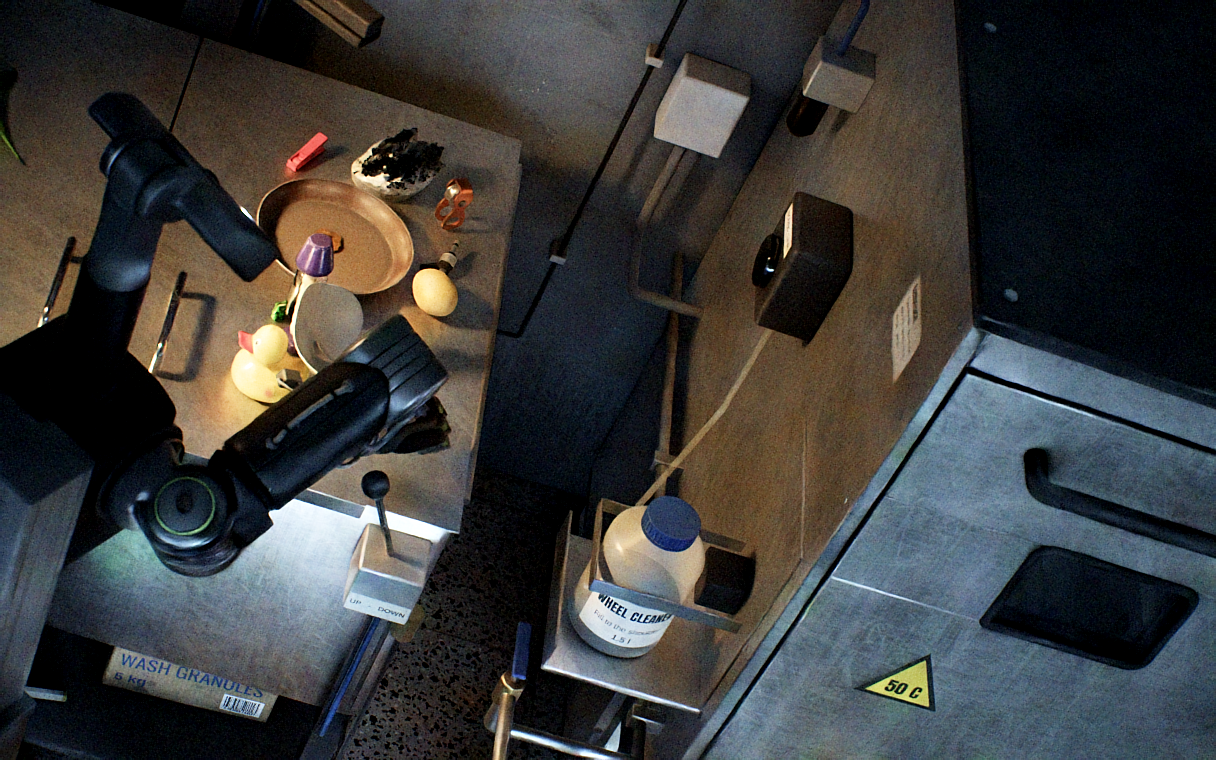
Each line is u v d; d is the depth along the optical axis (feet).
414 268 10.437
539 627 12.694
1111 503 8.258
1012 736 9.410
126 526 7.760
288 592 9.844
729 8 11.147
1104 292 8.213
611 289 12.380
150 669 10.987
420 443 9.296
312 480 7.834
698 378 11.408
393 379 7.913
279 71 11.010
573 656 9.562
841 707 9.352
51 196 9.958
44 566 7.394
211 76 10.822
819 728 9.450
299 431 7.773
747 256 11.232
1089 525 8.565
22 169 10.004
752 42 11.269
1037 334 7.932
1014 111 8.773
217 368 9.640
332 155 10.746
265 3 10.987
